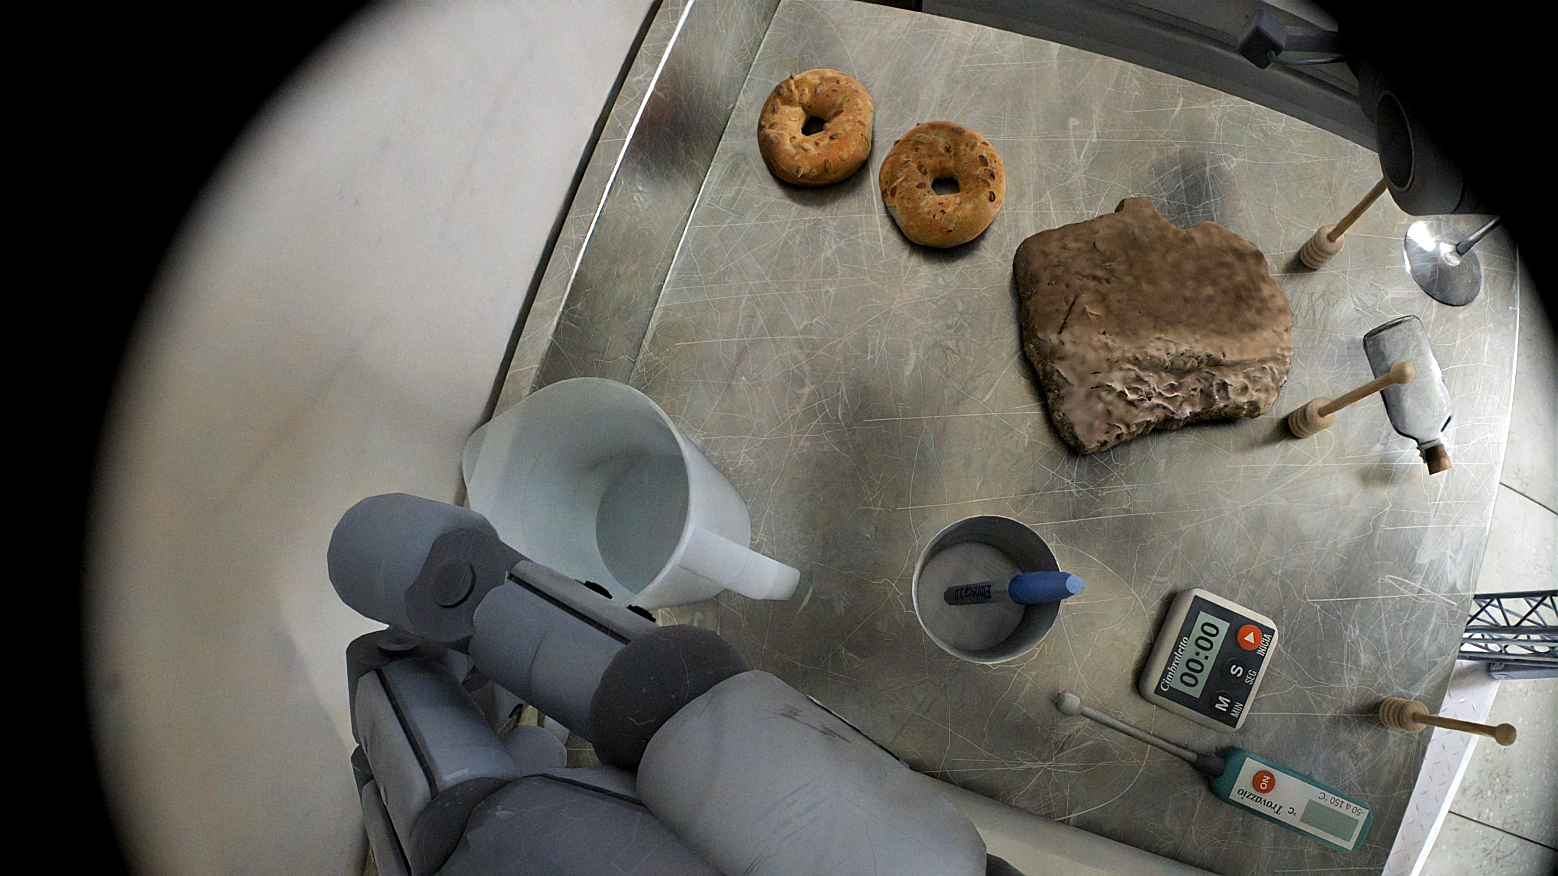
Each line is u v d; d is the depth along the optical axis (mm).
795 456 457
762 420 460
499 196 336
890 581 447
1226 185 423
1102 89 434
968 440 442
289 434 269
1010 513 438
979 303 443
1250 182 420
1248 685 396
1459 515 399
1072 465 433
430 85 266
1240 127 421
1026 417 438
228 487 248
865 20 457
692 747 60
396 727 71
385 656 84
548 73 330
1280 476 416
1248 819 414
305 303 254
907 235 438
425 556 76
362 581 76
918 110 451
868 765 61
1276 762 413
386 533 76
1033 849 267
